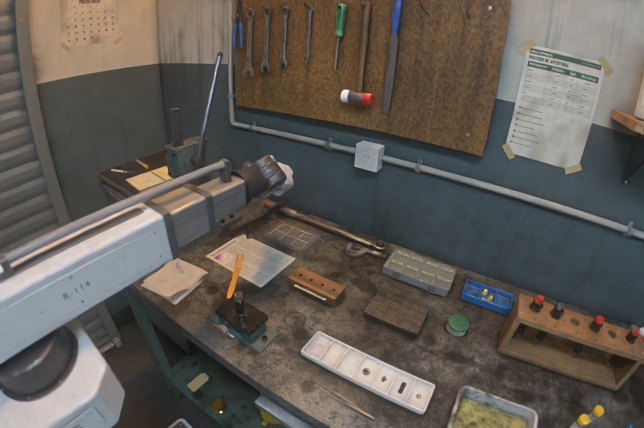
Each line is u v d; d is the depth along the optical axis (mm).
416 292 893
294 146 1198
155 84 1483
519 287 921
